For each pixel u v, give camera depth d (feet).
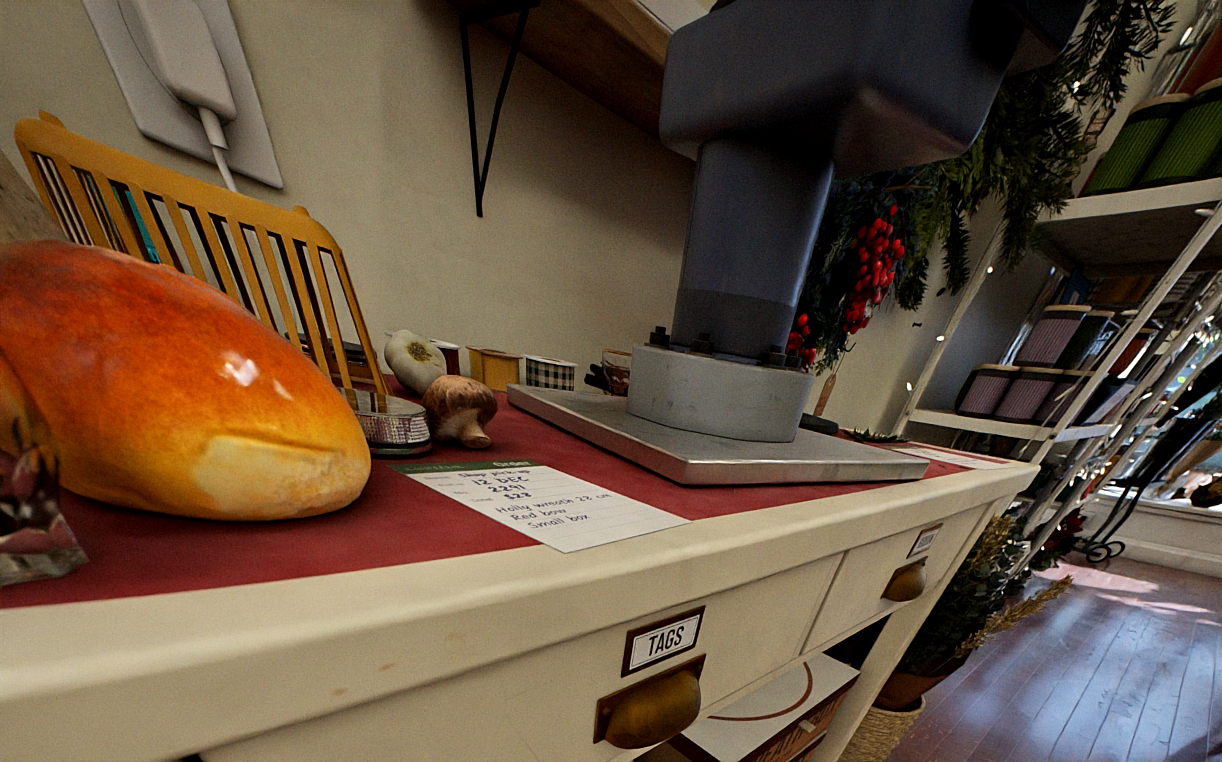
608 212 1.992
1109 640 7.352
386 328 1.696
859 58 0.822
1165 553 11.115
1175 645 7.460
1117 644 7.259
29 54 1.161
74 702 0.330
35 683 0.316
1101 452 7.015
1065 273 4.870
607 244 2.047
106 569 0.417
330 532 0.552
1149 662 6.858
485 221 1.738
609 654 0.807
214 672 0.370
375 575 0.486
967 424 4.056
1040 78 2.711
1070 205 3.419
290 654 0.398
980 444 6.167
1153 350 4.968
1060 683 6.040
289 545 0.509
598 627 0.650
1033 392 3.775
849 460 1.226
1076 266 5.002
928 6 0.825
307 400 0.520
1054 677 6.153
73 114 1.208
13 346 0.422
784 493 1.087
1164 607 8.853
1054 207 3.146
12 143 1.185
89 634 0.349
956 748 4.651
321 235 0.862
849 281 2.091
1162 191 3.200
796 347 1.911
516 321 1.954
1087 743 5.026
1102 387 4.129
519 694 0.706
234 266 1.142
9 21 1.140
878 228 1.837
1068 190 3.349
